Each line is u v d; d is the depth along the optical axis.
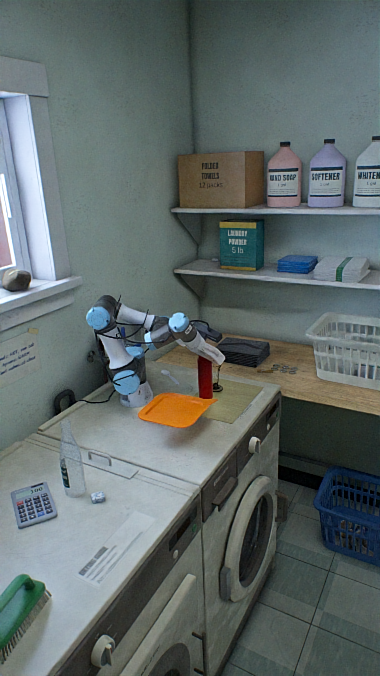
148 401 1.786
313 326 2.097
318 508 2.233
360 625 1.959
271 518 1.912
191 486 1.327
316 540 2.399
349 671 1.788
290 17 2.017
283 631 1.950
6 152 1.570
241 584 1.692
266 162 2.271
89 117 1.744
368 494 2.460
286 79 2.106
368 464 2.542
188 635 1.326
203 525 1.397
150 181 2.134
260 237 2.267
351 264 2.036
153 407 1.559
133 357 1.640
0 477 1.406
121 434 1.597
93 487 1.342
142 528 1.183
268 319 2.545
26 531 1.192
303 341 2.488
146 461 1.447
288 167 2.033
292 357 2.334
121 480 1.366
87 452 1.507
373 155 1.859
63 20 1.576
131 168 2.002
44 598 0.989
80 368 1.894
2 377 1.558
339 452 2.604
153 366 2.113
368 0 1.865
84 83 1.698
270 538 1.919
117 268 2.013
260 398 1.788
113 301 1.651
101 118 1.800
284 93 2.129
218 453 1.468
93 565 1.081
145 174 2.094
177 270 2.394
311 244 2.297
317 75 2.040
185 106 2.302
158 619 1.201
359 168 1.906
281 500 2.689
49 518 1.225
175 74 2.190
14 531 1.194
